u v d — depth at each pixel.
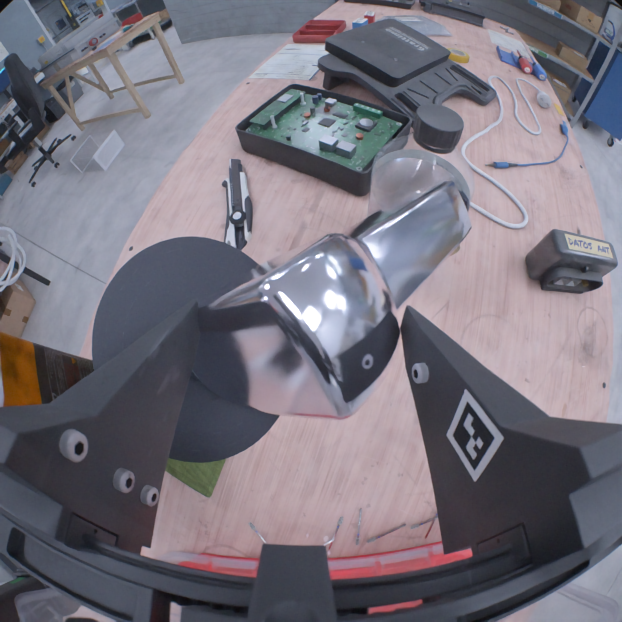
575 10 0.531
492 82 0.449
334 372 0.077
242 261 0.180
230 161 0.403
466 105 0.420
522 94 0.428
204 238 0.163
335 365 0.077
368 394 0.088
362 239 0.107
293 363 0.080
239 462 0.293
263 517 0.274
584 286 0.278
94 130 1.921
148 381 0.069
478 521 0.054
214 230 0.377
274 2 1.697
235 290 0.083
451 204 0.143
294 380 0.085
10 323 1.233
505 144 0.386
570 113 1.347
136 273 0.133
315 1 1.621
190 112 1.717
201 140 0.440
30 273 1.243
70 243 1.491
